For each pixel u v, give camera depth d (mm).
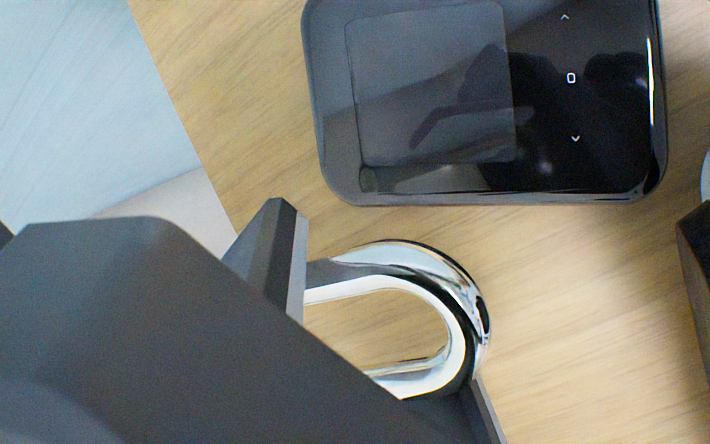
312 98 162
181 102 204
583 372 165
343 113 159
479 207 165
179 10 192
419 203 158
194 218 820
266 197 199
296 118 184
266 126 190
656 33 115
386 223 181
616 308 154
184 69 199
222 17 185
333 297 103
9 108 247
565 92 129
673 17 122
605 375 161
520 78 134
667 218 139
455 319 94
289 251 91
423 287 93
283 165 192
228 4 182
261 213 105
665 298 145
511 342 173
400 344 193
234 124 196
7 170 322
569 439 174
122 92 346
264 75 185
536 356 171
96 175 501
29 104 261
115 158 491
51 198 464
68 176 439
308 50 158
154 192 773
